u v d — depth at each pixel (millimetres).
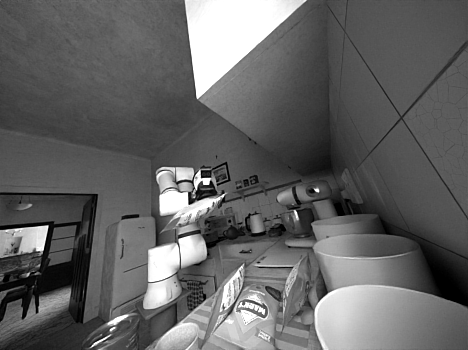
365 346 139
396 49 122
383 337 139
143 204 3311
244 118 429
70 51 1414
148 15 1281
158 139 3030
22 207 3311
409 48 110
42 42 1317
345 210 1291
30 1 1093
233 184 2085
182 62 1700
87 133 2488
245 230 1731
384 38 130
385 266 165
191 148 2826
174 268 821
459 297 168
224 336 244
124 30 1344
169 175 949
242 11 282
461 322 109
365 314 147
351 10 161
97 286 2348
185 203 626
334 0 187
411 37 105
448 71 90
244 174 1998
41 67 1491
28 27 1215
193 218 324
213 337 285
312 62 298
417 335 129
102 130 2487
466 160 100
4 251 7221
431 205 154
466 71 81
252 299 301
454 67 86
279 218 1495
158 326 707
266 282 459
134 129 2612
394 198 238
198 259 897
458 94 89
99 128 2431
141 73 1730
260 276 511
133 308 2154
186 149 2922
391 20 116
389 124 173
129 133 2687
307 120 506
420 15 93
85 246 2497
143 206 3297
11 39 1262
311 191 758
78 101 1913
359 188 469
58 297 3548
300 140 655
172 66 1721
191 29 397
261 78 311
